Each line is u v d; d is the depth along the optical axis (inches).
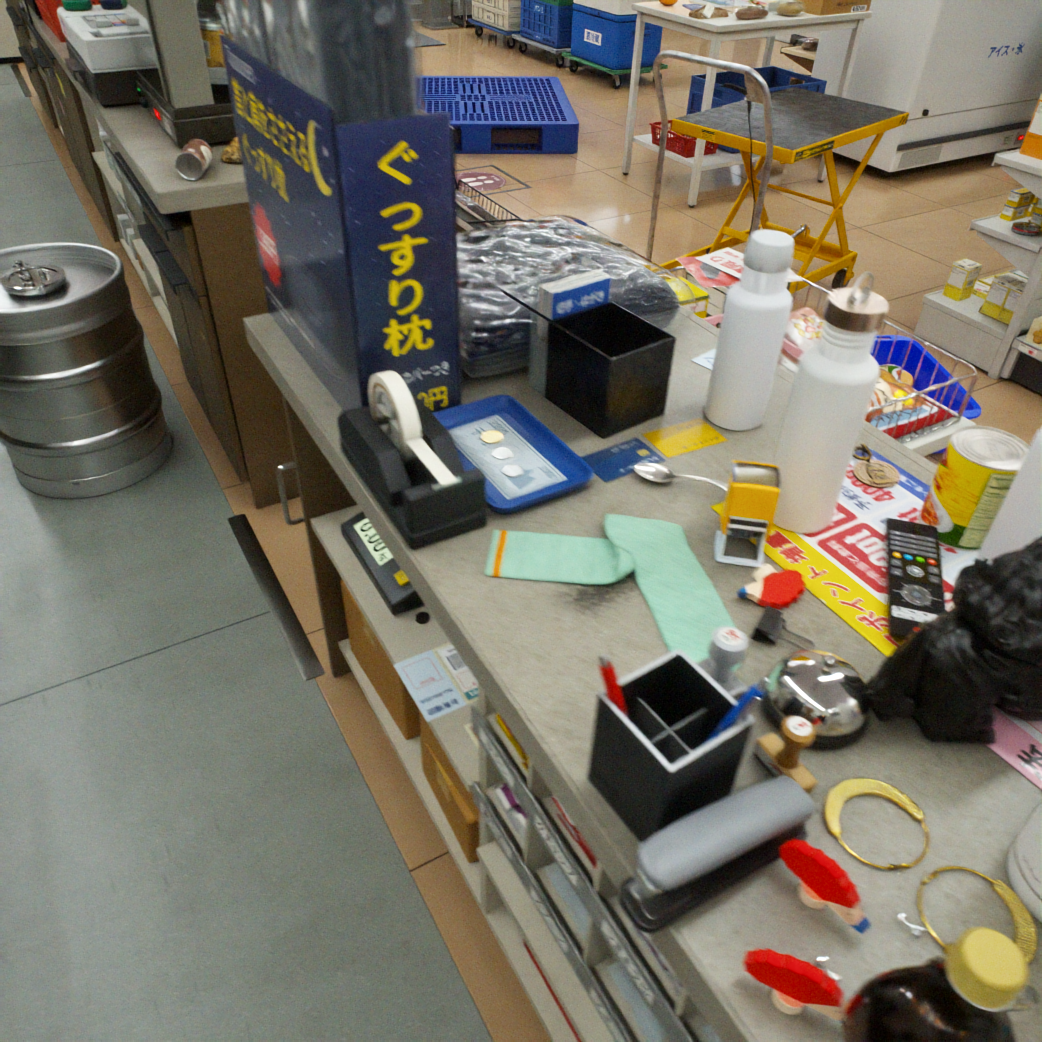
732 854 21.42
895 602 30.54
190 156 65.43
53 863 55.82
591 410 39.42
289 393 43.40
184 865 55.90
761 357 37.73
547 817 32.94
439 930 52.98
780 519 34.34
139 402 85.00
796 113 111.70
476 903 54.35
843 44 167.70
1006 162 99.18
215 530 82.27
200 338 77.27
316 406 41.20
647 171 171.69
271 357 44.87
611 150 182.40
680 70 244.80
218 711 65.60
